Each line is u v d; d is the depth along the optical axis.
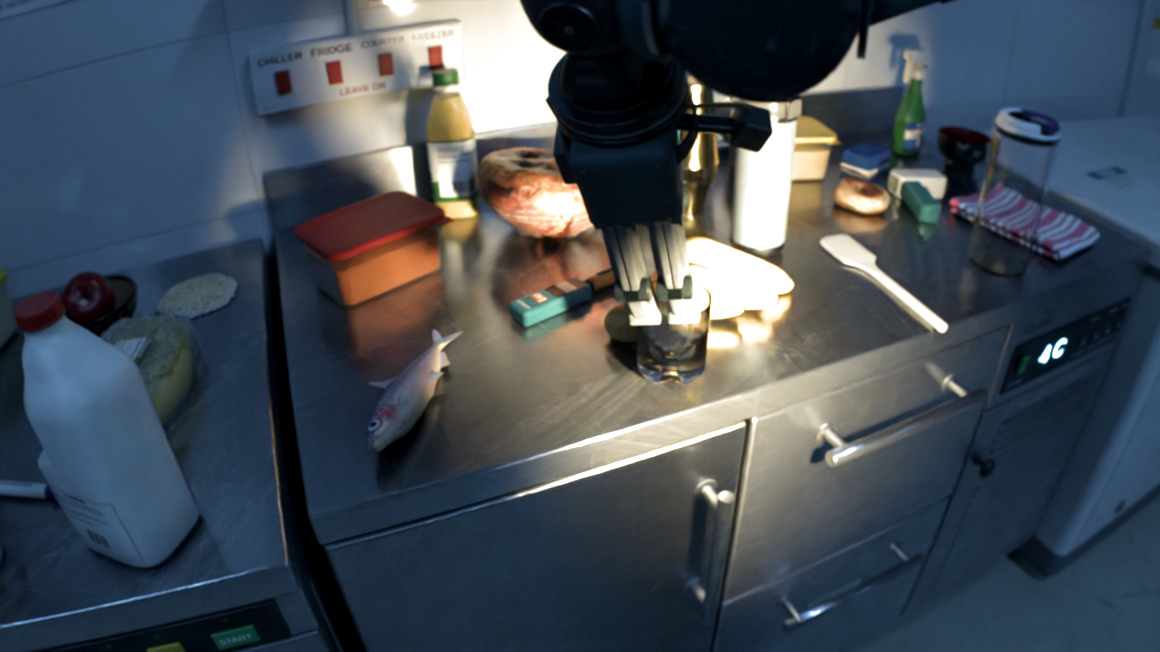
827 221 1.142
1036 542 1.486
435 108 1.079
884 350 0.839
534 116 1.269
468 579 0.748
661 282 0.576
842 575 1.098
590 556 0.808
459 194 1.141
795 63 0.329
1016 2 1.590
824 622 1.164
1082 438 1.331
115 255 1.072
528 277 0.995
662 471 0.784
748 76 0.341
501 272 1.009
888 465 0.984
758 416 0.811
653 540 0.840
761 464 0.852
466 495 0.682
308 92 1.058
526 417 0.742
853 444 0.837
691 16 0.336
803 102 1.460
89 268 1.061
